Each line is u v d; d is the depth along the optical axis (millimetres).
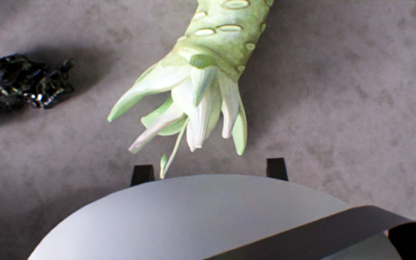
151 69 241
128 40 253
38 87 237
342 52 254
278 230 98
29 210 242
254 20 232
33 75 240
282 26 255
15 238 240
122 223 103
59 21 254
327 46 254
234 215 101
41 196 243
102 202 113
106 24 254
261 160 247
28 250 240
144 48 253
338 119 250
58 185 244
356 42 255
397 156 248
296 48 254
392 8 258
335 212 108
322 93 251
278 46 254
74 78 250
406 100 252
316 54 254
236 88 231
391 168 247
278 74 252
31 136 246
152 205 105
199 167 246
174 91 228
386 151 248
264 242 84
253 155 247
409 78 253
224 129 230
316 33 255
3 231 241
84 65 251
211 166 246
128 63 252
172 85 227
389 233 121
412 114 251
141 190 112
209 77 210
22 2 255
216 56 224
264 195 107
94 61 252
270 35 255
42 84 237
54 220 242
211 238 96
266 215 101
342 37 255
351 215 101
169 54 233
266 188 110
